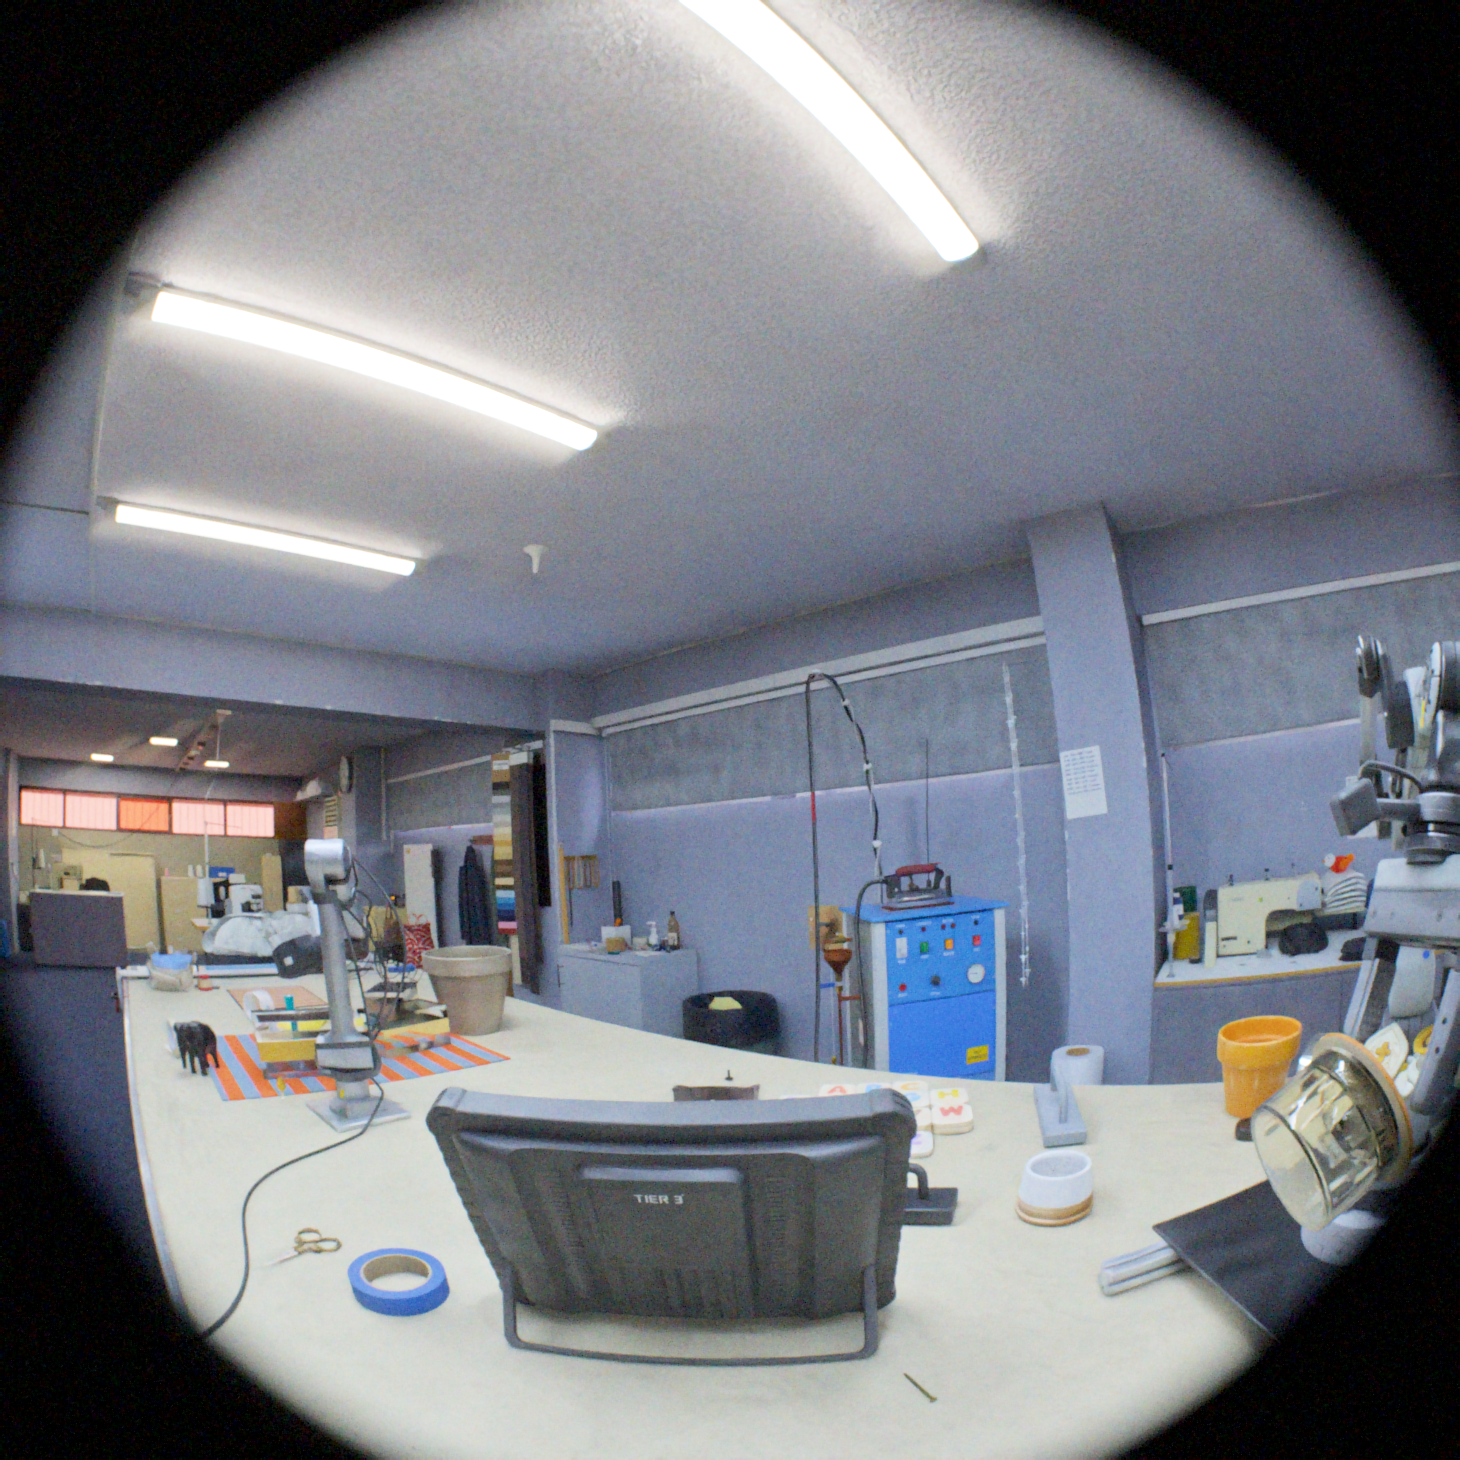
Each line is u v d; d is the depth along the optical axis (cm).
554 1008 385.8
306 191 72.5
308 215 78.1
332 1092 111.1
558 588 280.6
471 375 138.0
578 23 54.8
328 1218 63.9
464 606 289.5
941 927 226.2
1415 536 155.6
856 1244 48.3
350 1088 100.8
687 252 108.5
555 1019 187.9
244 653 277.6
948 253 103.3
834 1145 46.7
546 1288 50.0
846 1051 308.9
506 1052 152.2
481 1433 32.4
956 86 67.3
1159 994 175.6
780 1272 49.5
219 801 755.7
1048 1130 85.0
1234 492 194.2
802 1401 39.4
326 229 83.0
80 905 473.0
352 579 242.9
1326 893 171.4
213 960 356.8
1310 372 119.6
